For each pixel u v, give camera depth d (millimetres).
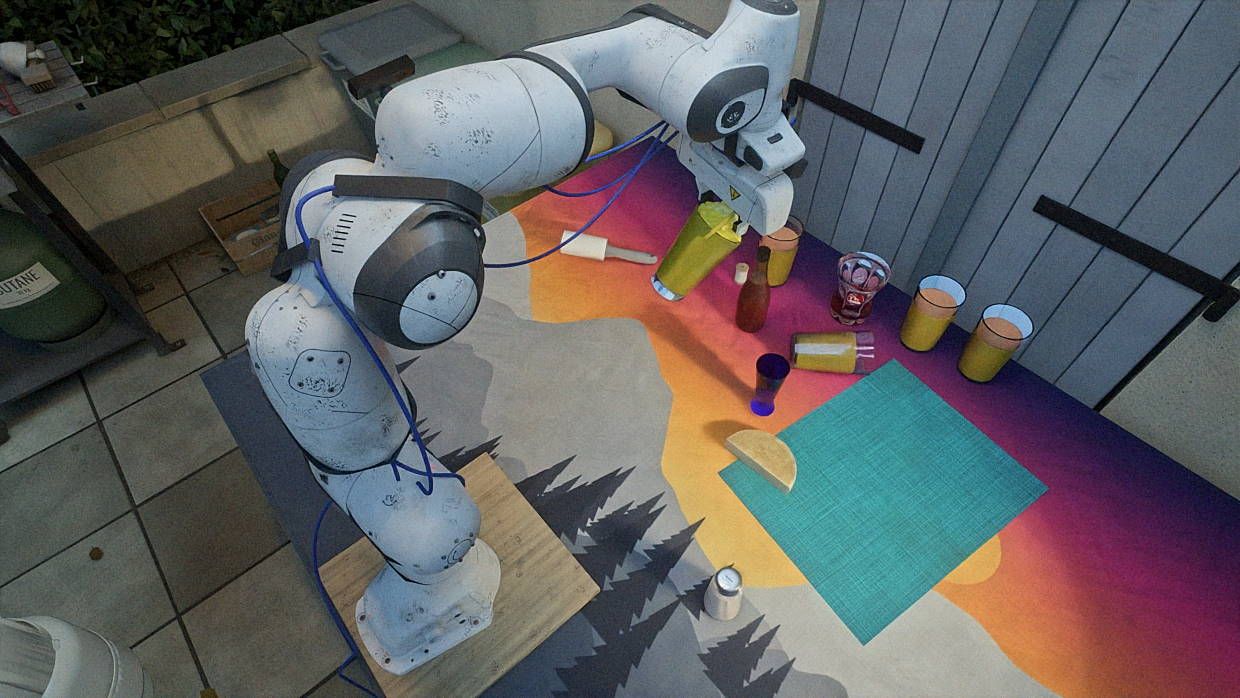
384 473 696
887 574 1012
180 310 2385
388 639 898
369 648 939
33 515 1878
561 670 936
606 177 1672
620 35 693
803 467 1133
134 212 2401
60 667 1303
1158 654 933
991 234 1290
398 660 929
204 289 2450
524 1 2111
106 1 2422
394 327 479
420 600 888
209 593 1727
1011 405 1206
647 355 1300
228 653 1630
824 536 1053
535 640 950
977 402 1212
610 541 1057
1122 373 1236
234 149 2504
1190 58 913
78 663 1331
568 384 1258
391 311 470
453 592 901
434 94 484
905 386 1237
